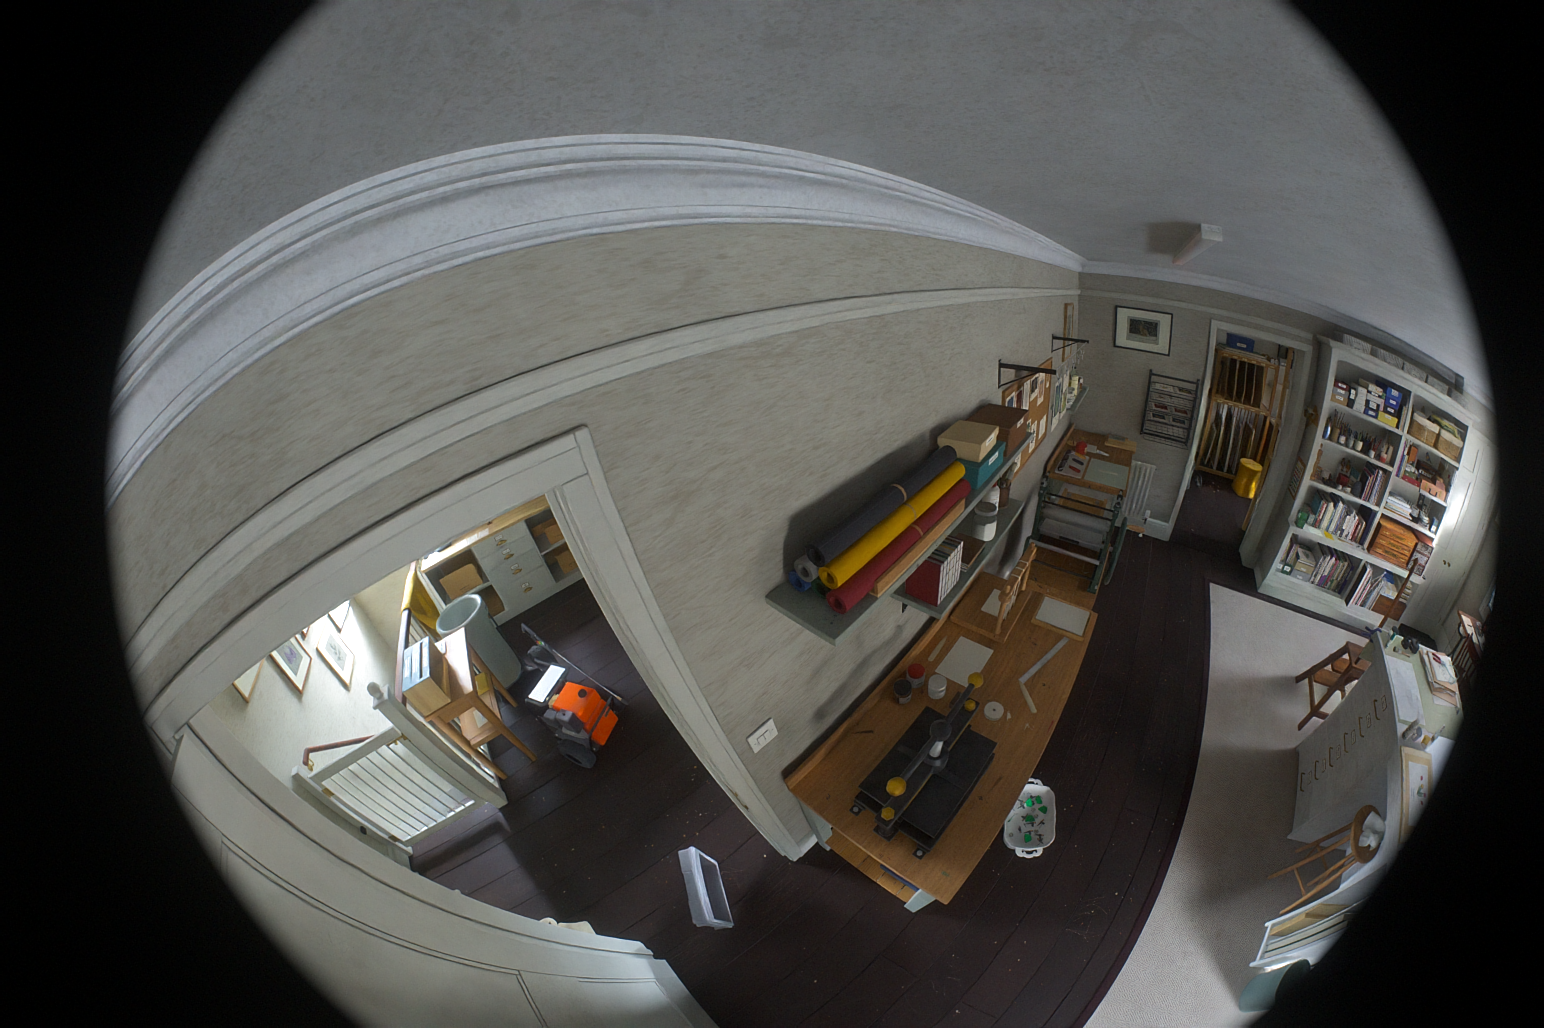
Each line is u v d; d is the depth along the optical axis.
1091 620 1.383
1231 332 3.037
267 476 0.174
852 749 1.135
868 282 0.774
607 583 0.524
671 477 0.578
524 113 0.187
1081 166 0.437
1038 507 2.009
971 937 0.914
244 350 0.113
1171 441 2.521
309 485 0.212
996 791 0.907
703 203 0.448
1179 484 2.580
